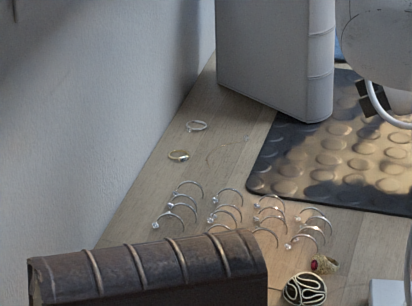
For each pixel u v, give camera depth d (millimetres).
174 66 1127
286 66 1113
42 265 733
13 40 723
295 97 1119
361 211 995
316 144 1089
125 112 986
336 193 1014
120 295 726
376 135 1107
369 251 943
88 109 887
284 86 1126
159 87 1083
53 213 842
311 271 915
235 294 750
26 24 740
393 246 949
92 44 875
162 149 1082
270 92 1145
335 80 1209
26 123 765
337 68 1234
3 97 720
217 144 1092
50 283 721
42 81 783
